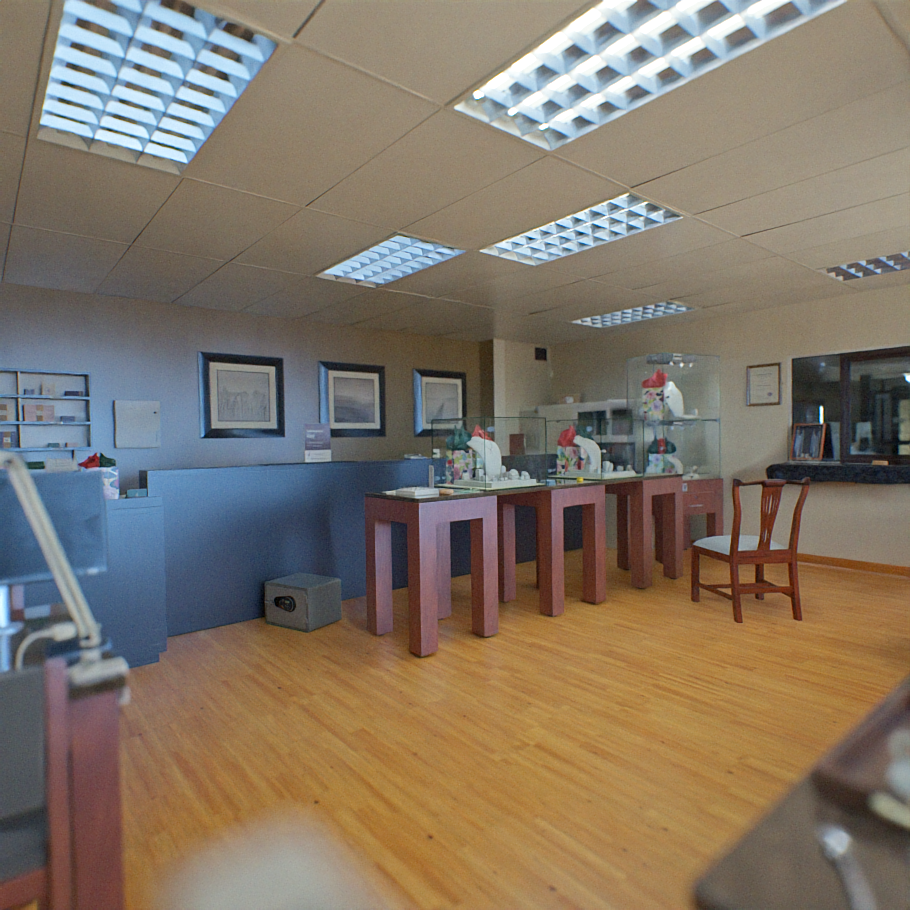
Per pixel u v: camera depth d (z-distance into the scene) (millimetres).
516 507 5798
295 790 2108
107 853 1273
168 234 3510
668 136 2452
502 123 2387
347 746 2406
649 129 2393
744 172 2799
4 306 4488
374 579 3713
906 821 636
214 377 5449
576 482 4292
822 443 5404
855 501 5298
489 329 6735
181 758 2334
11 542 1545
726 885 590
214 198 3004
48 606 1832
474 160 2637
